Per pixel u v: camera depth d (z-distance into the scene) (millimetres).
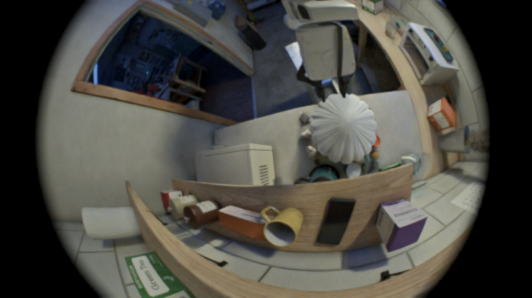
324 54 168
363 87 1273
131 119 489
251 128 915
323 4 71
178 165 771
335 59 173
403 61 391
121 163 401
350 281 104
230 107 2236
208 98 2572
